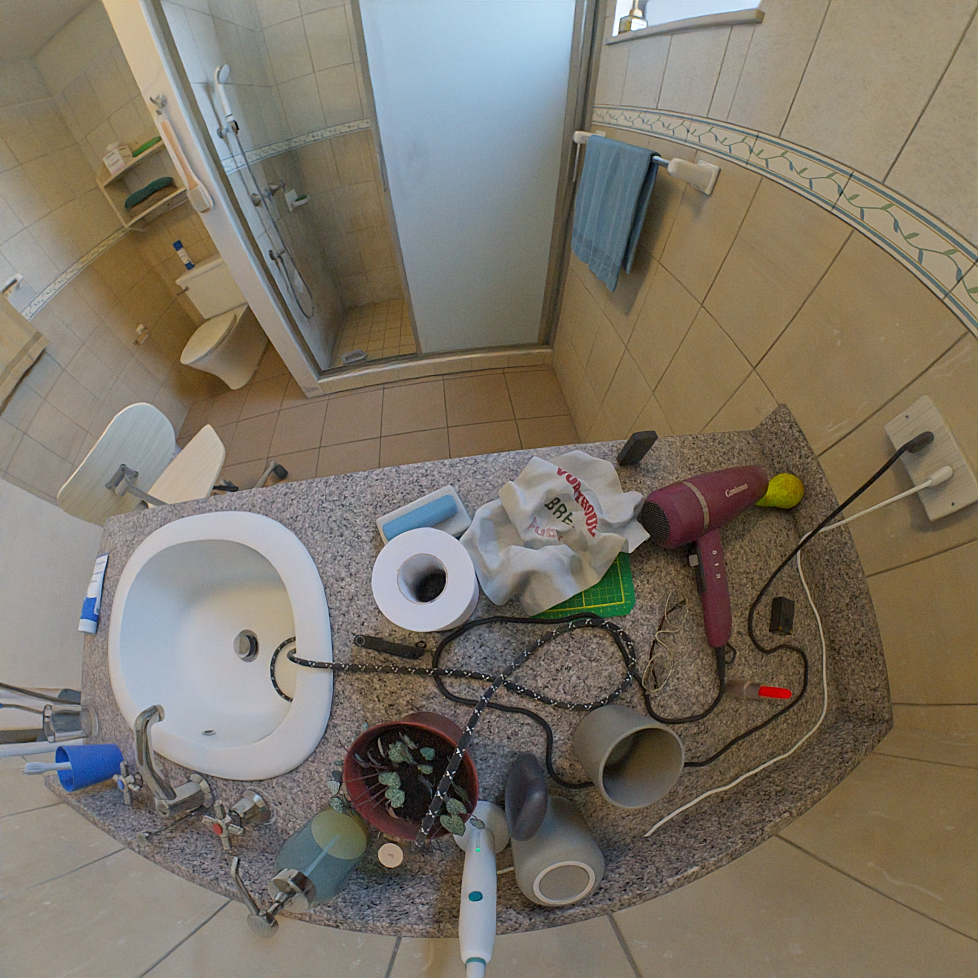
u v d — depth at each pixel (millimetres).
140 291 1039
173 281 1252
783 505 354
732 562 349
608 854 190
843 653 249
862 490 198
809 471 332
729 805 194
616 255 645
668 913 95
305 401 1589
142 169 566
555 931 108
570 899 120
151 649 331
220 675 388
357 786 190
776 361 371
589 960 71
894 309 149
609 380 1033
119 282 864
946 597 116
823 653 272
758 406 436
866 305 185
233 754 233
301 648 303
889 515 207
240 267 831
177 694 323
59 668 435
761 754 228
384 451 1424
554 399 1551
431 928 113
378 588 247
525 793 179
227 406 1619
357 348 1720
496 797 241
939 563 132
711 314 493
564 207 906
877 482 224
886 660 183
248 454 1443
